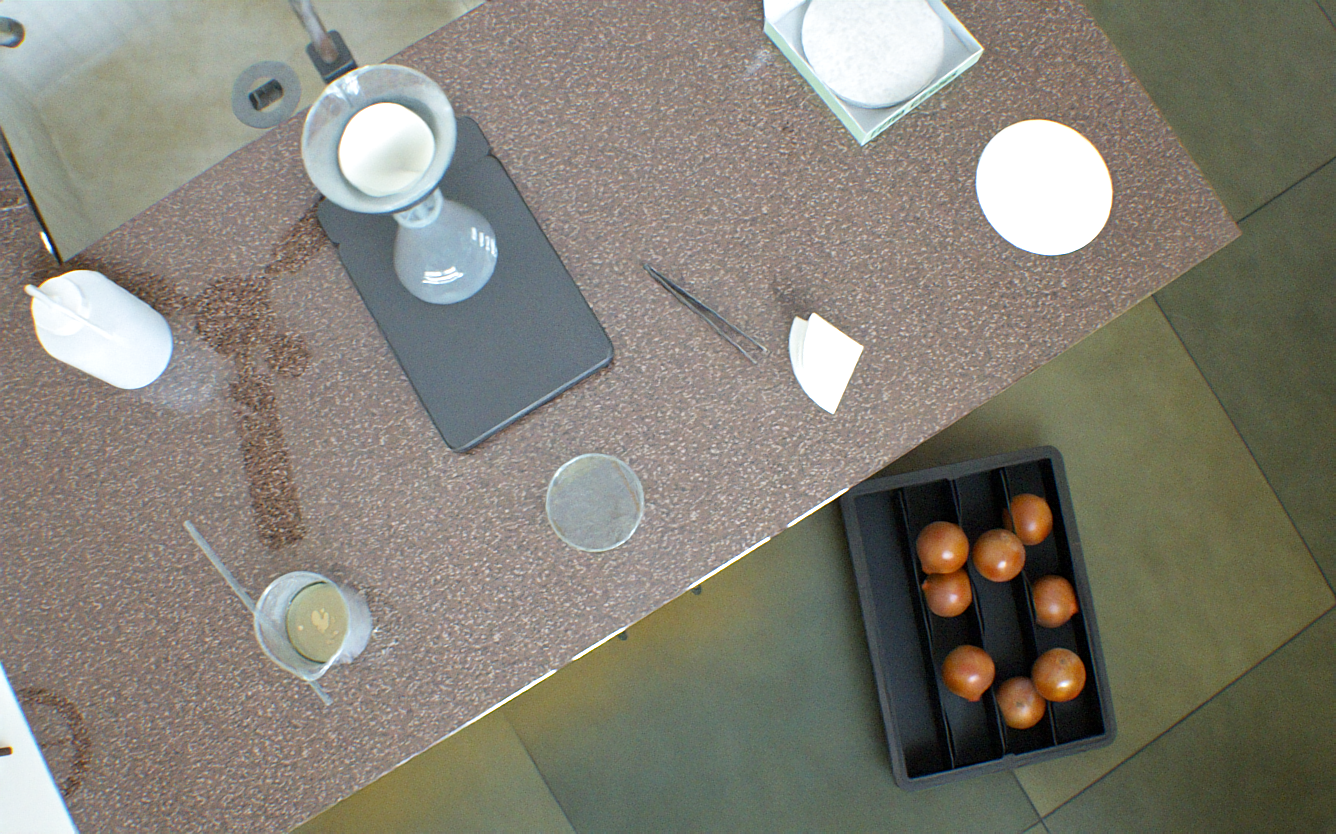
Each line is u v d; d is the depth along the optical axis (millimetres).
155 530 1107
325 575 1101
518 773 1955
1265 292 2055
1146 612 1983
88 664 1091
